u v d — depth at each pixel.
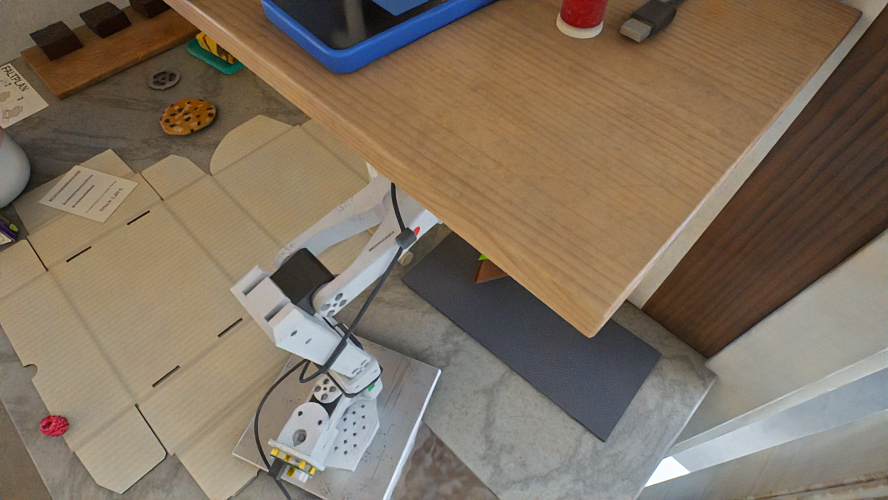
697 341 0.541
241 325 0.554
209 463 0.473
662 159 0.193
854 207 0.330
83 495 0.456
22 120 0.737
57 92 0.754
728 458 1.202
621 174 0.188
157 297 0.571
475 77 0.219
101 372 0.520
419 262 0.605
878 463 0.343
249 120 0.741
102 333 0.545
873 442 0.366
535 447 0.491
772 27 0.248
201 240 0.617
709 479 0.608
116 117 0.744
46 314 0.556
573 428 0.502
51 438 0.484
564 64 0.226
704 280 0.475
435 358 0.541
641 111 0.209
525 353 0.542
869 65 0.274
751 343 0.468
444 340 0.553
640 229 0.174
